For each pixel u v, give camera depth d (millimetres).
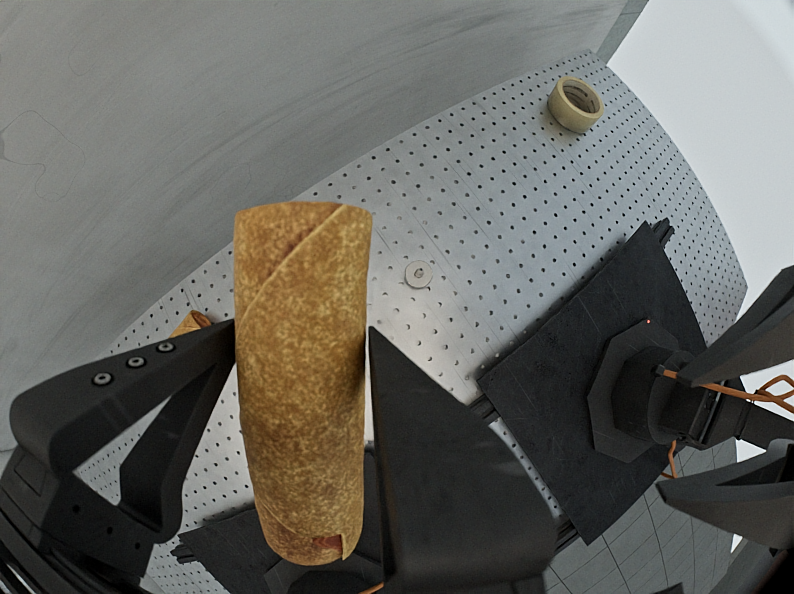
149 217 453
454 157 445
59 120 200
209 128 390
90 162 282
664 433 239
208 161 446
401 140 455
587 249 410
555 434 326
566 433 325
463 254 415
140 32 199
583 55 496
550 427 329
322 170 684
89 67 185
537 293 400
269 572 286
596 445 309
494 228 421
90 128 245
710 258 393
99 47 176
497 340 391
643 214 417
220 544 304
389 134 706
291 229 75
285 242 75
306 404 77
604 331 349
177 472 61
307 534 77
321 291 78
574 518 293
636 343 334
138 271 546
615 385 324
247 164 516
